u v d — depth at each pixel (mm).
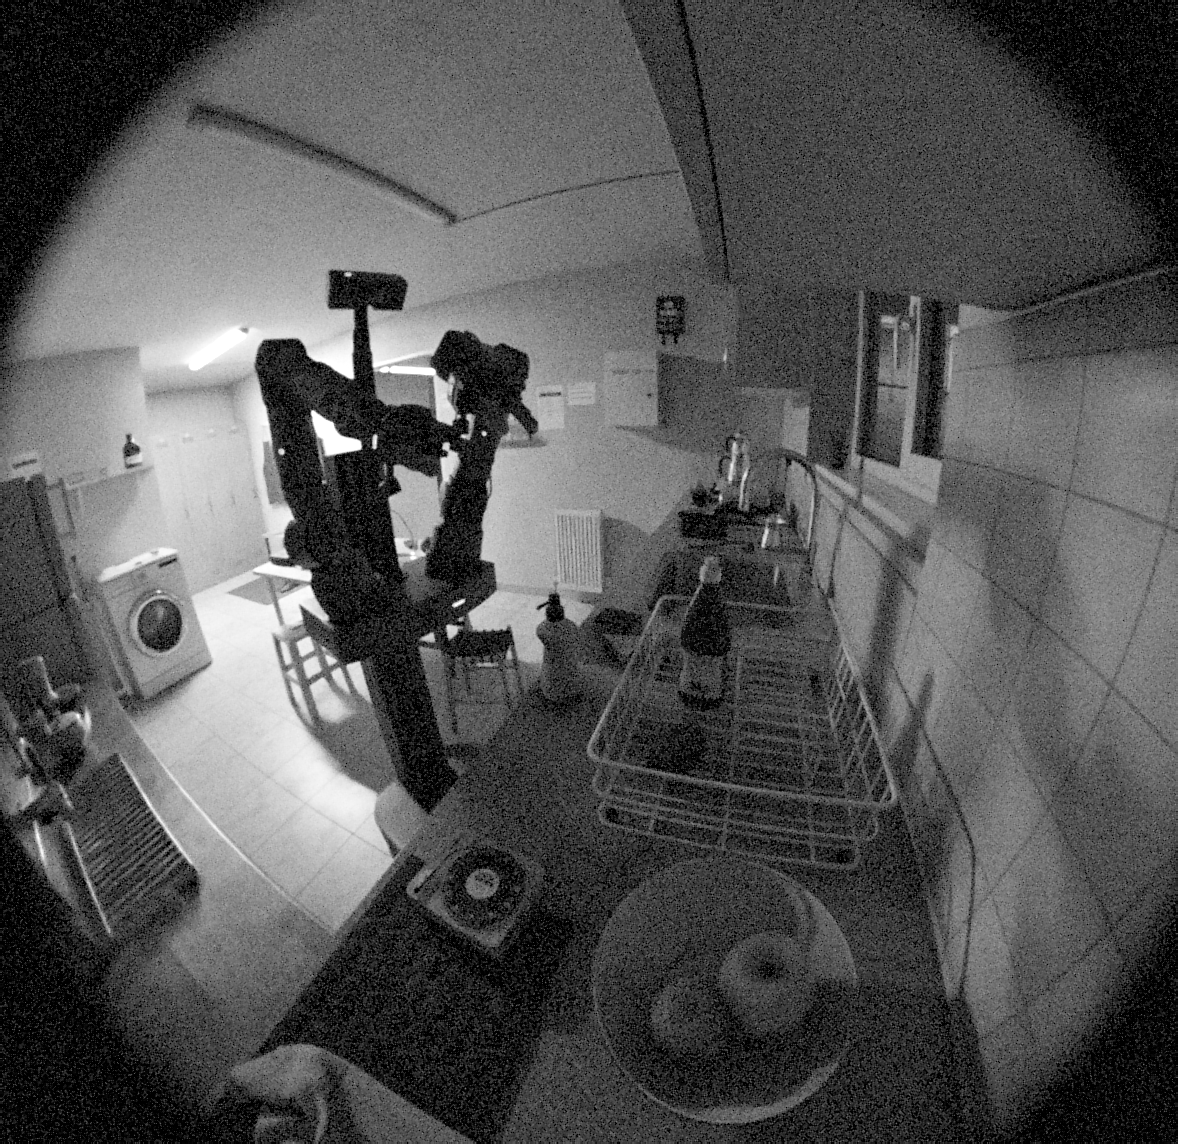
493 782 521
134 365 1785
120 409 1761
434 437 532
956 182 121
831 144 124
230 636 2769
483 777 529
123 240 773
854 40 66
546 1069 226
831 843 408
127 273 980
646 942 307
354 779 1591
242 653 2531
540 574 3376
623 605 1032
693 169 164
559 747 585
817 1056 191
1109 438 160
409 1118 173
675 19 72
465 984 283
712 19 70
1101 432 167
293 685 2210
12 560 495
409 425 496
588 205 1594
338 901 1073
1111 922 105
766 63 86
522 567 3410
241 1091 140
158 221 802
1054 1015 113
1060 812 178
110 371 1620
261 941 312
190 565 3573
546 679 668
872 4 50
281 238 1329
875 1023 226
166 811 431
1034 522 251
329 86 612
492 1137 173
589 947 326
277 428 620
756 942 249
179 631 2105
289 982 281
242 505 4173
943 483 425
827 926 270
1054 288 180
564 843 437
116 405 1725
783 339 1414
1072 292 175
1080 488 193
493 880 360
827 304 1297
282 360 569
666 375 2551
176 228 901
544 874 374
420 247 1835
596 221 1765
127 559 1977
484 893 345
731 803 480
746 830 441
